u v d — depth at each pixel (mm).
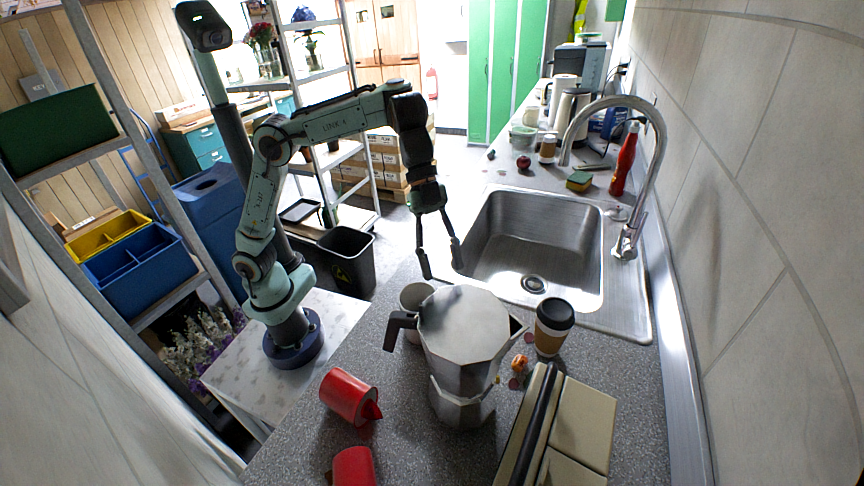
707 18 573
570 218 969
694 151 558
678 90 713
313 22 1575
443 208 403
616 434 420
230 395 701
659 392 456
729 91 445
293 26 1473
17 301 184
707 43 561
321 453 450
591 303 697
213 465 495
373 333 626
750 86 382
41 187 2286
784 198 283
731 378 314
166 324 1205
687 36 694
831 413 170
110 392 301
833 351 185
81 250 1320
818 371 196
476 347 343
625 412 441
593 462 285
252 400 687
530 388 354
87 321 551
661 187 727
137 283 1056
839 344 180
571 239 1000
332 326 844
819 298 213
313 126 440
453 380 365
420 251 402
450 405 416
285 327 709
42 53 2102
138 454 224
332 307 902
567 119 1236
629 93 1470
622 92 1644
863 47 177
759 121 351
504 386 504
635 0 1751
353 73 1906
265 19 8407
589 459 288
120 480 158
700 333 409
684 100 659
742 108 398
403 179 2849
